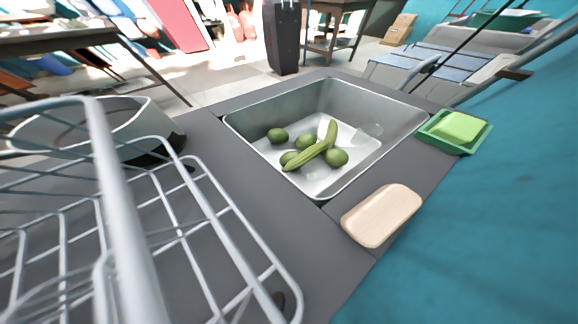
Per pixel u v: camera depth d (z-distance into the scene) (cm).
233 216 14.4
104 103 16.9
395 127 31.9
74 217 14.4
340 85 34.1
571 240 6.2
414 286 8.6
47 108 7.6
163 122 17.2
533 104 19.1
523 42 69.9
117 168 5.0
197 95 158.7
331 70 36.9
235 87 170.0
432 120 21.3
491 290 6.4
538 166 10.4
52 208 14.9
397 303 8.4
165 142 11.7
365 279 11.4
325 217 14.3
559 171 9.1
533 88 24.0
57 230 13.6
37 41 70.3
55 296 6.5
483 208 10.2
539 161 10.7
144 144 15.2
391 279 10.0
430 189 16.1
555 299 5.2
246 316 10.1
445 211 12.3
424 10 229.6
